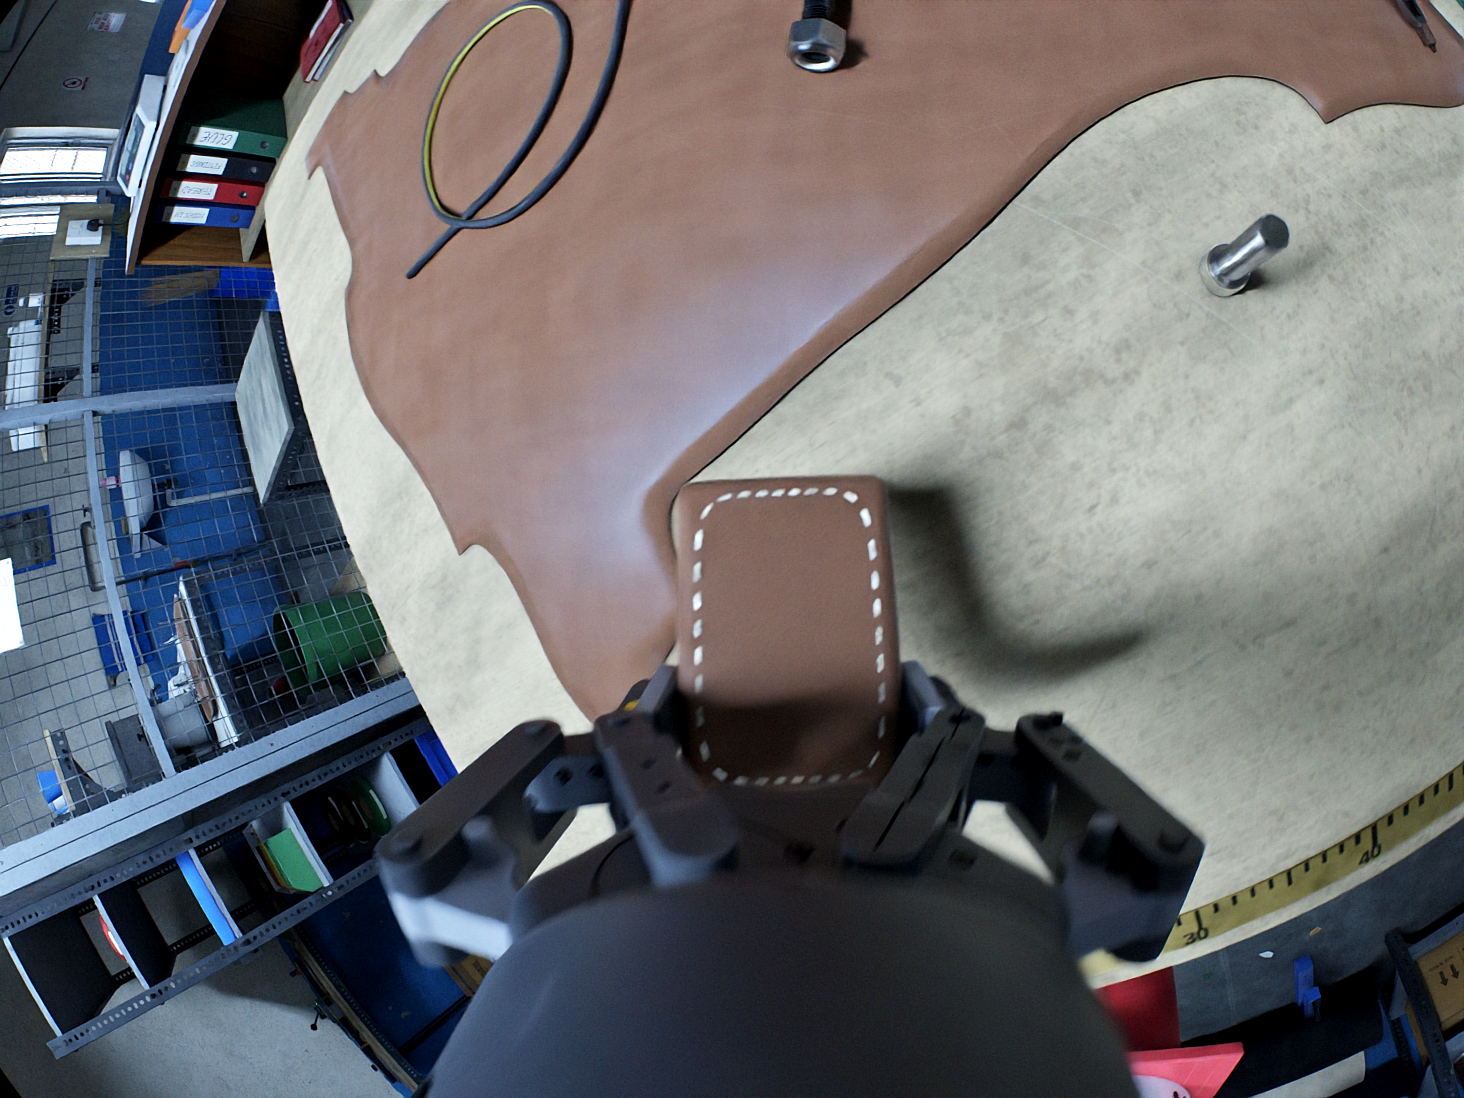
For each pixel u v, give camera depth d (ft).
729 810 0.311
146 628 5.943
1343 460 0.455
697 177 0.745
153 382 7.135
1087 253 0.560
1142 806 0.261
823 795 0.323
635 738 0.394
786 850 0.272
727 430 0.806
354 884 3.377
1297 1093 1.696
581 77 0.789
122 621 2.568
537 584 1.036
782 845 0.277
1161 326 0.540
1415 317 0.357
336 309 1.247
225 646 7.069
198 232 3.724
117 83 6.115
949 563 0.715
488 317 0.973
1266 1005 2.652
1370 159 0.329
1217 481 0.544
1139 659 0.623
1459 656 0.377
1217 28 0.376
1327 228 0.398
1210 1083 0.620
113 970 3.093
